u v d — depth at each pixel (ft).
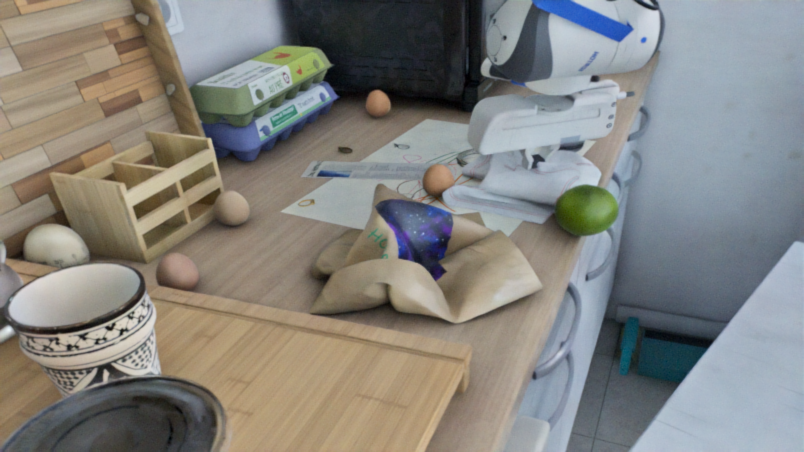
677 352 6.289
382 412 1.724
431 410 1.723
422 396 1.768
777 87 5.070
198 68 3.689
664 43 5.161
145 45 3.205
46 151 2.791
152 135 2.998
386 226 2.433
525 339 2.204
